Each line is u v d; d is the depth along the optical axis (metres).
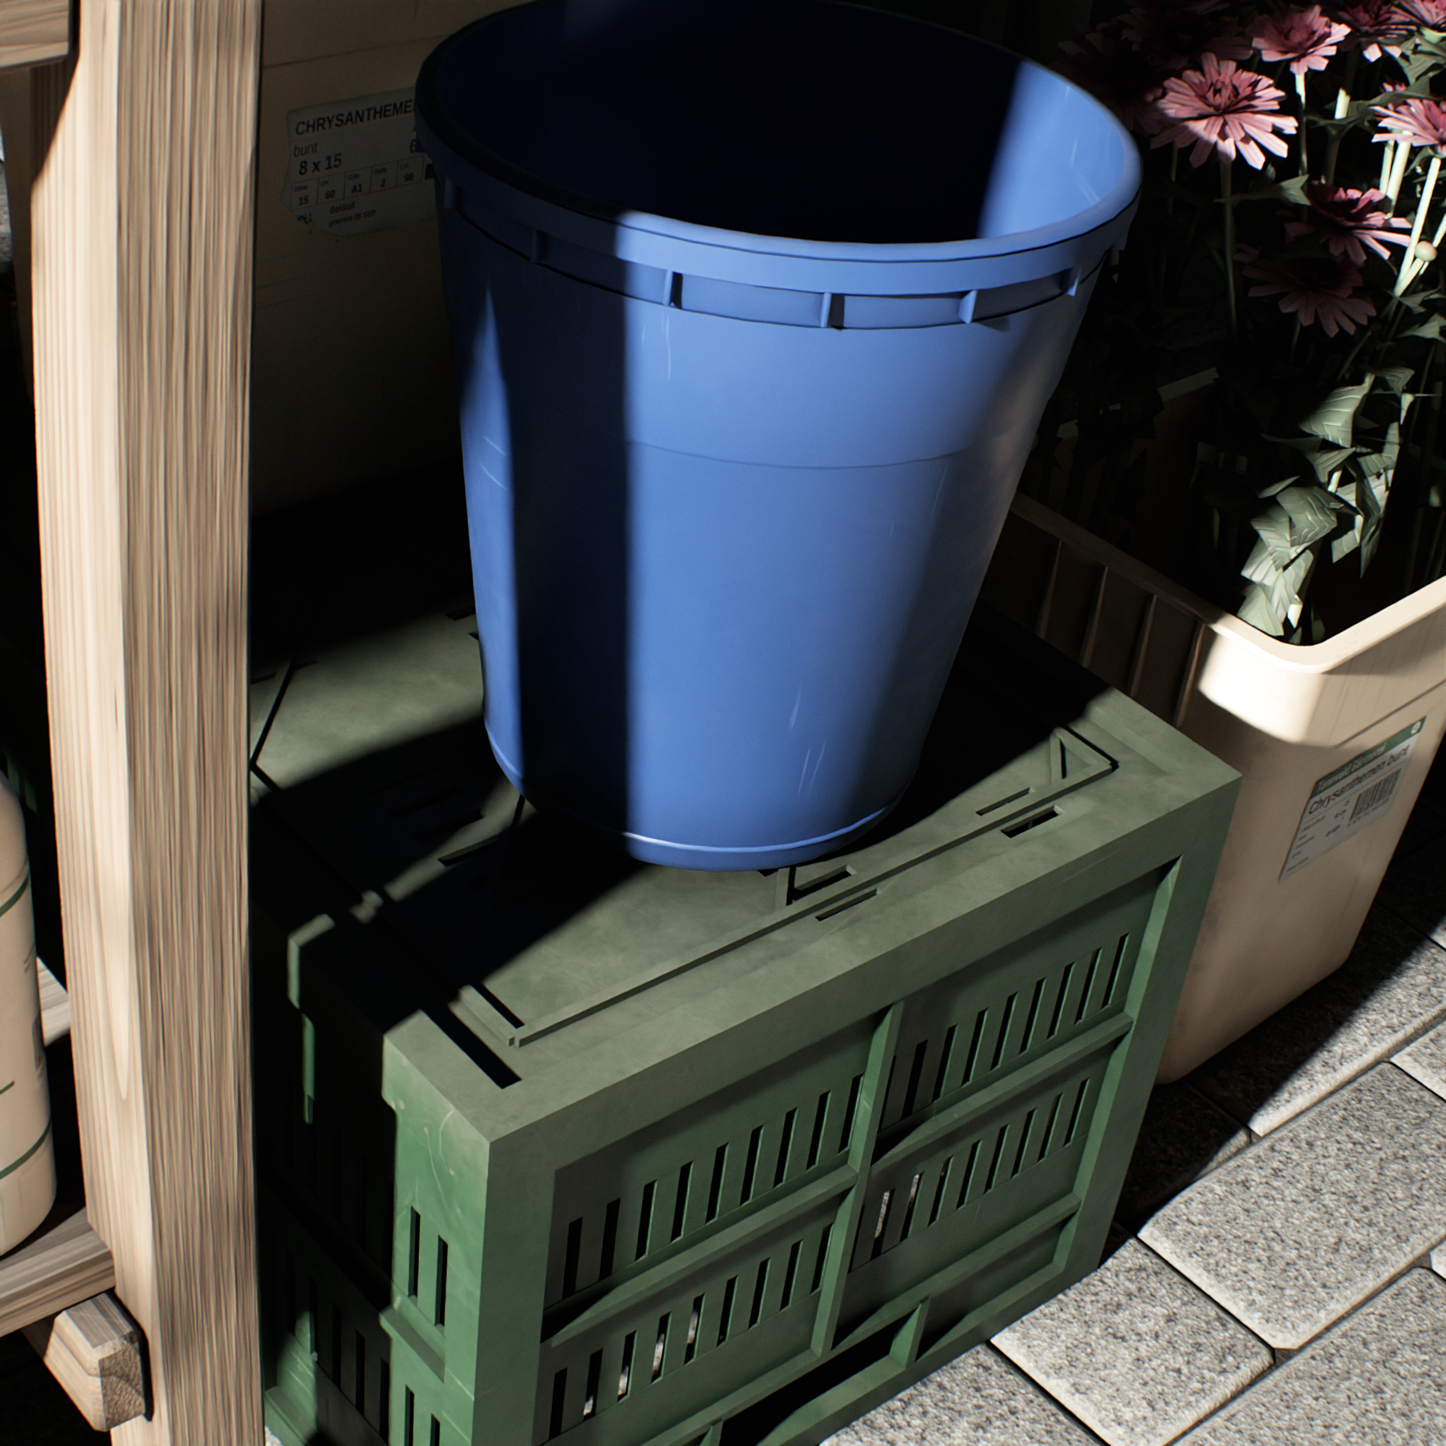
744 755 0.870
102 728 0.661
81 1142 0.787
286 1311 0.993
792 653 0.840
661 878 0.918
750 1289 0.967
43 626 0.993
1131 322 1.101
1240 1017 1.298
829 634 0.839
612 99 0.924
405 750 0.965
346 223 1.012
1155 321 1.116
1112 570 1.155
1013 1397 1.101
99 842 0.689
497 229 0.770
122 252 0.578
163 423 0.613
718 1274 0.943
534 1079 0.810
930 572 0.843
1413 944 1.417
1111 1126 1.097
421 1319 0.888
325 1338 0.970
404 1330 0.895
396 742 0.969
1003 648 1.068
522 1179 0.806
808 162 0.952
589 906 0.900
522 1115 0.795
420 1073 0.806
